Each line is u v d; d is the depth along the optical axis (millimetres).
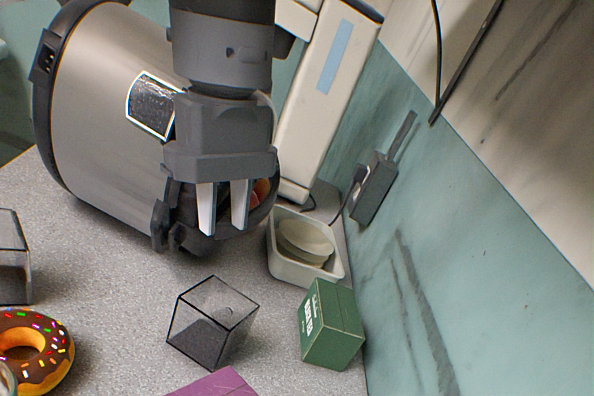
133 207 561
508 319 407
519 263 416
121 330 519
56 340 424
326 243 765
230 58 337
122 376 475
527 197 433
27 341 433
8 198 592
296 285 761
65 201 642
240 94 370
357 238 925
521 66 516
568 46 446
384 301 694
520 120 484
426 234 621
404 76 945
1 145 1574
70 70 484
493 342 418
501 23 596
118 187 542
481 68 611
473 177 544
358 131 1202
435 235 594
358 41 768
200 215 456
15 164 650
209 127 374
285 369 598
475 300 465
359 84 1375
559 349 342
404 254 673
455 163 600
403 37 1044
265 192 868
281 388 570
